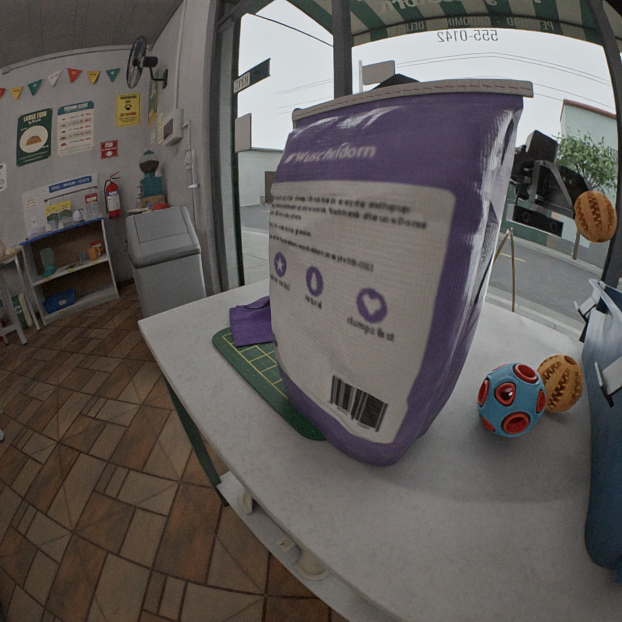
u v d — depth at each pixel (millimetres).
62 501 577
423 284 111
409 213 103
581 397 219
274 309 212
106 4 593
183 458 889
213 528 653
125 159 2110
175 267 1218
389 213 108
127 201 2334
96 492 668
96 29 860
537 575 73
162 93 1588
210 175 1445
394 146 100
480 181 86
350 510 160
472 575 96
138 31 1201
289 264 183
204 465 598
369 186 111
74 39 820
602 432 134
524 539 105
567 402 181
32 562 296
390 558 123
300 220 158
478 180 86
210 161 1396
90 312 2049
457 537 126
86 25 725
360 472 189
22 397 989
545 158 265
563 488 128
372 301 129
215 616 386
